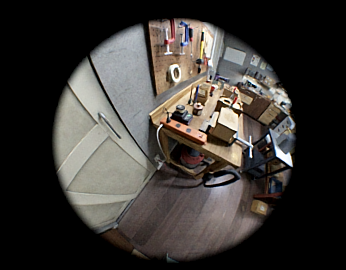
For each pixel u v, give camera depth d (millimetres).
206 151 440
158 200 963
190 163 937
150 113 488
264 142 1204
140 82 325
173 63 392
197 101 673
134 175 715
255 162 903
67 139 162
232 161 384
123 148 456
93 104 209
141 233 680
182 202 951
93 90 185
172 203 944
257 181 1005
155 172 1188
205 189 1039
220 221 757
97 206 405
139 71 285
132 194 823
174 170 1209
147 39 202
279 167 824
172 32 201
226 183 488
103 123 281
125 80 258
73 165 198
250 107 1771
